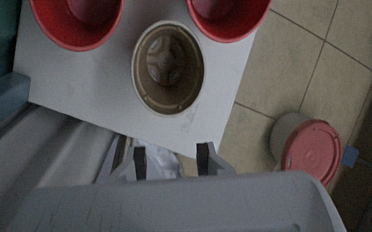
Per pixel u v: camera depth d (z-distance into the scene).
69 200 0.165
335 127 1.609
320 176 1.407
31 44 0.369
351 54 1.487
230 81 0.424
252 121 1.524
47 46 0.373
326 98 1.545
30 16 0.358
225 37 0.314
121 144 0.777
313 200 0.161
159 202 0.163
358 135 1.650
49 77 0.386
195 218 0.154
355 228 1.876
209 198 0.165
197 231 0.150
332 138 1.342
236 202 0.162
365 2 1.408
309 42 1.435
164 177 1.303
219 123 0.442
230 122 1.507
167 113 0.341
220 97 0.429
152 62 0.397
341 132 1.626
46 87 0.389
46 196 0.167
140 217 0.155
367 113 1.613
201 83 0.335
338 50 1.469
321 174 1.404
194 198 0.165
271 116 1.531
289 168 1.330
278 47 1.420
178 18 0.387
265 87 1.476
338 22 1.423
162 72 0.403
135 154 0.212
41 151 0.406
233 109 1.487
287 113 1.531
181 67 0.405
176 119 0.430
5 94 0.309
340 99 1.559
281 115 1.538
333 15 1.411
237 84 0.427
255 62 1.427
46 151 0.397
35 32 0.365
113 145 1.191
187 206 0.160
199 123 0.437
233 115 1.498
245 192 0.168
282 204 0.161
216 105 0.432
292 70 1.468
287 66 1.458
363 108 1.599
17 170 0.336
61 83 0.391
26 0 0.352
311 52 1.453
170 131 0.435
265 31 1.387
